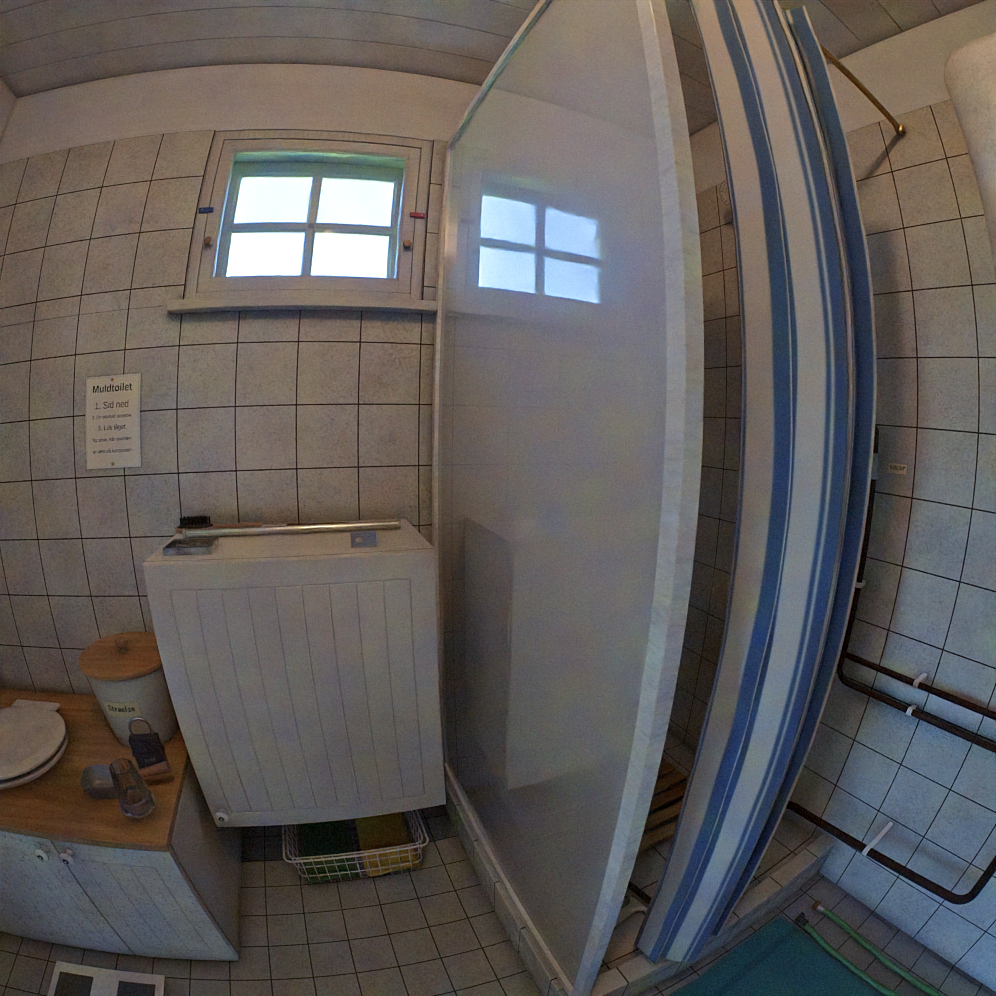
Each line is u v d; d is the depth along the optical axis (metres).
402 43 0.851
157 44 0.602
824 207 0.388
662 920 0.576
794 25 0.390
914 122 0.566
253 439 1.010
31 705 0.701
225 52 0.730
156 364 0.887
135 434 0.884
